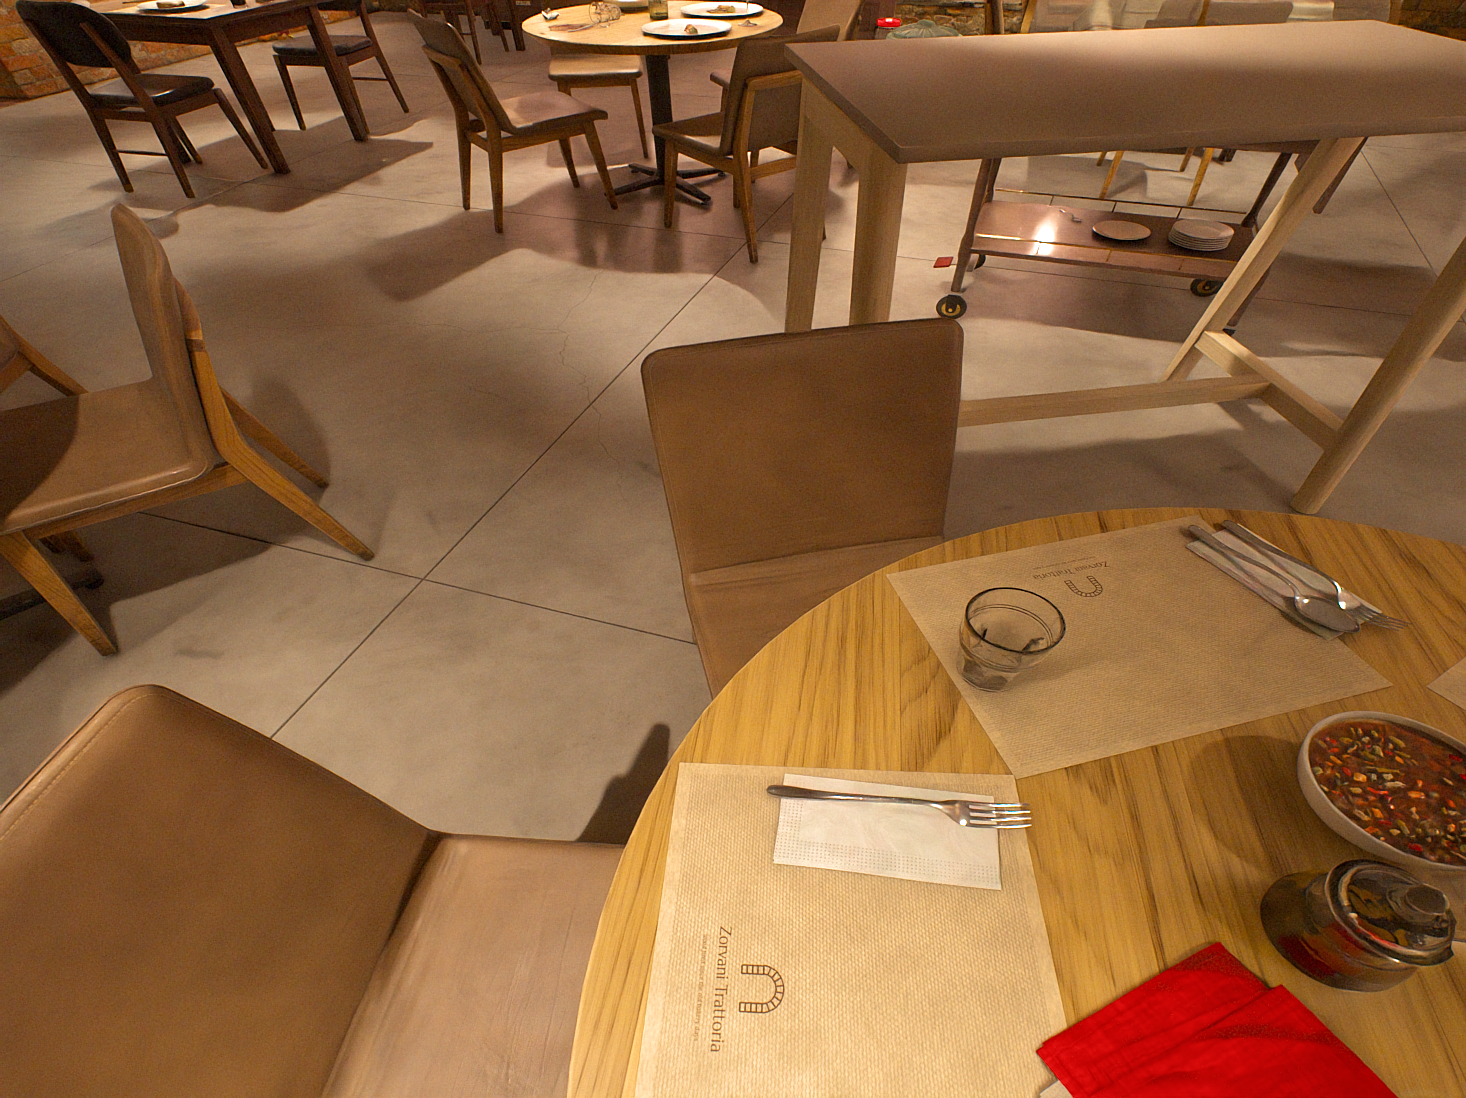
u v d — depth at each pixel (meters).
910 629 0.764
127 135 4.331
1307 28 1.536
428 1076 0.730
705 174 3.682
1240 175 3.707
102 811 0.584
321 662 1.603
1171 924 0.560
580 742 1.459
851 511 1.194
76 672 1.590
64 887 0.557
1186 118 1.087
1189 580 0.809
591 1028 0.515
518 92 4.942
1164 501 1.955
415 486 2.023
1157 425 2.197
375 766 1.426
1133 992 0.526
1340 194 3.514
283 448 1.867
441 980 0.790
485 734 1.474
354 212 3.445
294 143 4.195
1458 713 0.689
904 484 1.179
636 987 0.533
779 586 1.188
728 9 3.143
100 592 1.755
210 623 1.684
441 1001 0.775
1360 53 1.373
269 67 5.509
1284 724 0.682
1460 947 0.547
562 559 1.819
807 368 1.053
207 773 0.652
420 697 1.537
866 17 5.563
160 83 3.453
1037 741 0.670
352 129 4.156
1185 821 0.617
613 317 2.698
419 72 5.360
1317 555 0.836
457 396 2.337
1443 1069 0.495
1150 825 0.615
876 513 1.203
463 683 1.561
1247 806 0.626
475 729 1.482
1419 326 1.544
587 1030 0.515
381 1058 0.742
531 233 3.252
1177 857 0.596
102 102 3.378
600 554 1.830
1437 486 1.990
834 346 1.045
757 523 1.169
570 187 3.655
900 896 0.576
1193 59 1.348
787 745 0.670
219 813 0.659
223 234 3.274
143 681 1.572
